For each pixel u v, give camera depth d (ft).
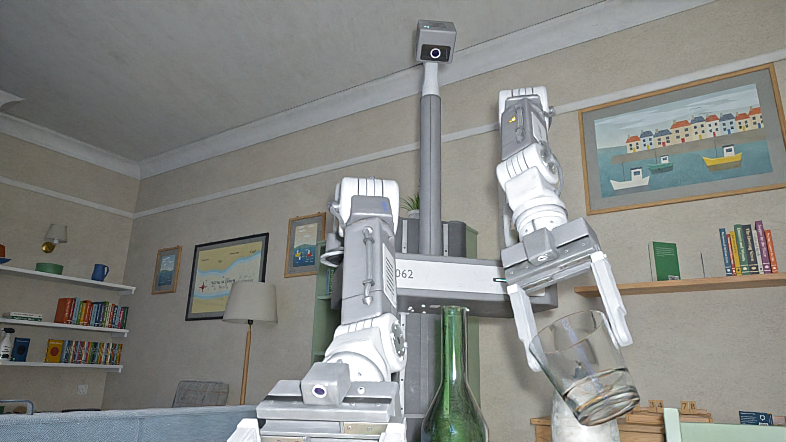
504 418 8.992
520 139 2.414
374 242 2.080
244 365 11.642
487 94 10.844
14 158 14.597
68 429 4.092
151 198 17.021
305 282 12.344
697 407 7.519
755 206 7.742
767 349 7.243
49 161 15.361
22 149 14.798
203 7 9.916
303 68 11.806
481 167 10.487
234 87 12.666
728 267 7.249
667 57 8.998
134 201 17.444
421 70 11.615
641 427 6.590
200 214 15.321
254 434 1.353
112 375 15.740
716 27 8.678
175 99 13.296
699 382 7.581
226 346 13.295
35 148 15.088
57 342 14.426
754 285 7.314
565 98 9.855
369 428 1.334
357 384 1.460
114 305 15.785
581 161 9.378
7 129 14.492
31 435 3.865
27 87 12.908
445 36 4.068
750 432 3.273
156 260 15.851
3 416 3.843
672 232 8.271
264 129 14.435
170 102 13.451
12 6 10.024
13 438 3.773
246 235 13.946
